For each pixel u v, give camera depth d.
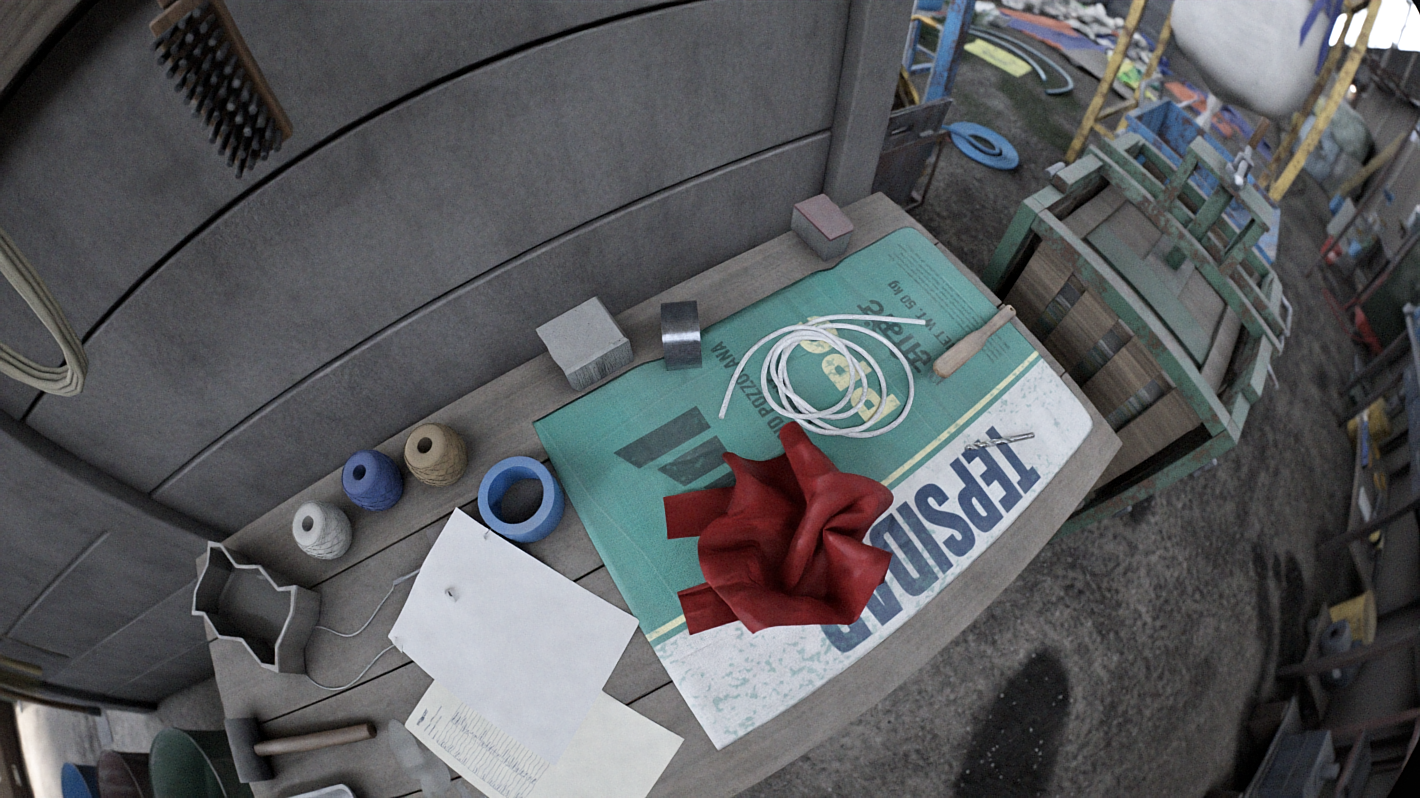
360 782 0.429
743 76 0.650
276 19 0.282
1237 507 1.138
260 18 0.270
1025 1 3.767
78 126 0.189
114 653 0.673
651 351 0.737
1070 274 0.763
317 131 0.397
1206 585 1.031
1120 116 2.618
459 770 0.450
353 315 0.605
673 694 0.502
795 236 0.840
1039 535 0.549
